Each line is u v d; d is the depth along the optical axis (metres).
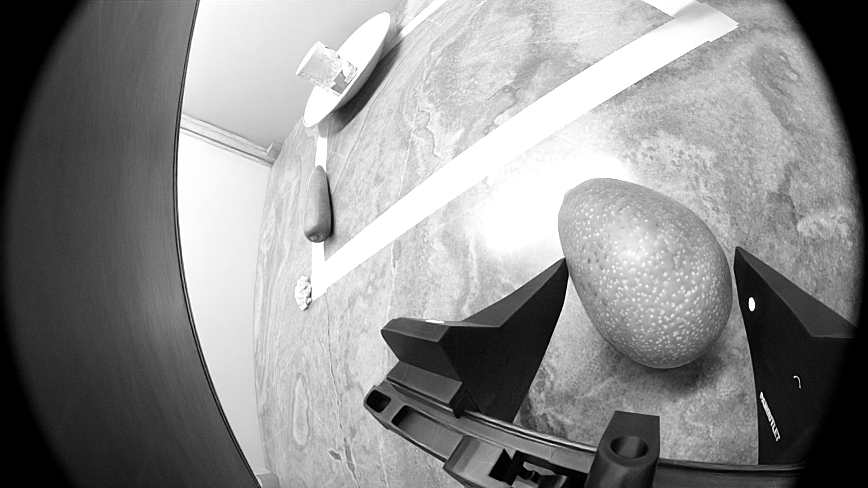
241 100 0.575
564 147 0.170
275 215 0.587
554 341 0.149
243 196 0.661
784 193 0.067
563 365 0.142
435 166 0.252
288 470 0.333
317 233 0.332
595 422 0.119
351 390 0.261
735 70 0.085
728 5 0.077
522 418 0.148
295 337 0.375
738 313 0.082
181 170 0.522
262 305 0.521
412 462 0.191
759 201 0.079
